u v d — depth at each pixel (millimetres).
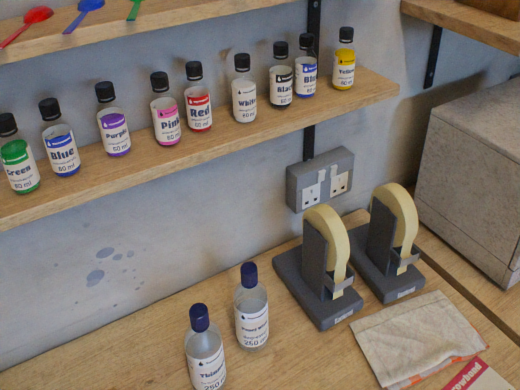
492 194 792
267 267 907
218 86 700
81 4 509
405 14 835
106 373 730
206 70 676
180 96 674
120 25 476
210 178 778
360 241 915
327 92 744
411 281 827
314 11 719
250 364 737
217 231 847
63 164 554
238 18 663
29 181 533
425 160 919
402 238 771
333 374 719
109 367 739
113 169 579
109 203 697
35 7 494
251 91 639
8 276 664
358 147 946
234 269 905
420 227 989
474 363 721
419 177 949
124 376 725
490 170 781
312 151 869
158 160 593
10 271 662
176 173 736
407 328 773
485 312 820
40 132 591
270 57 725
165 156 601
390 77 895
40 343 754
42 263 685
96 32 467
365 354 736
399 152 1030
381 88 749
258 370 728
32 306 711
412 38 875
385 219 788
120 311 815
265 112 694
